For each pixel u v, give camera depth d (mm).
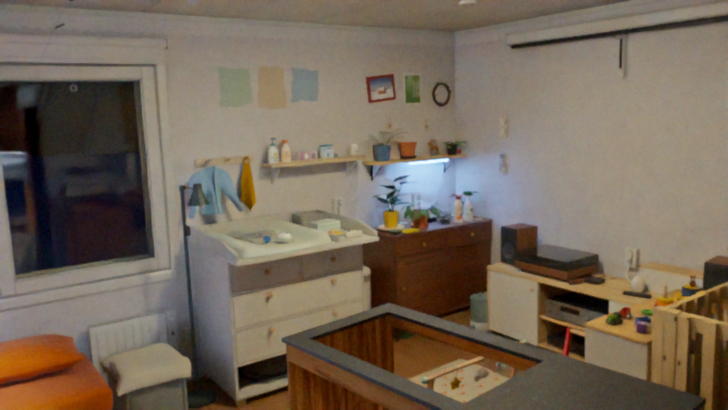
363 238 3753
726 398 2824
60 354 2994
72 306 3484
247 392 3597
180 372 3224
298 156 4091
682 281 3447
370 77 4493
